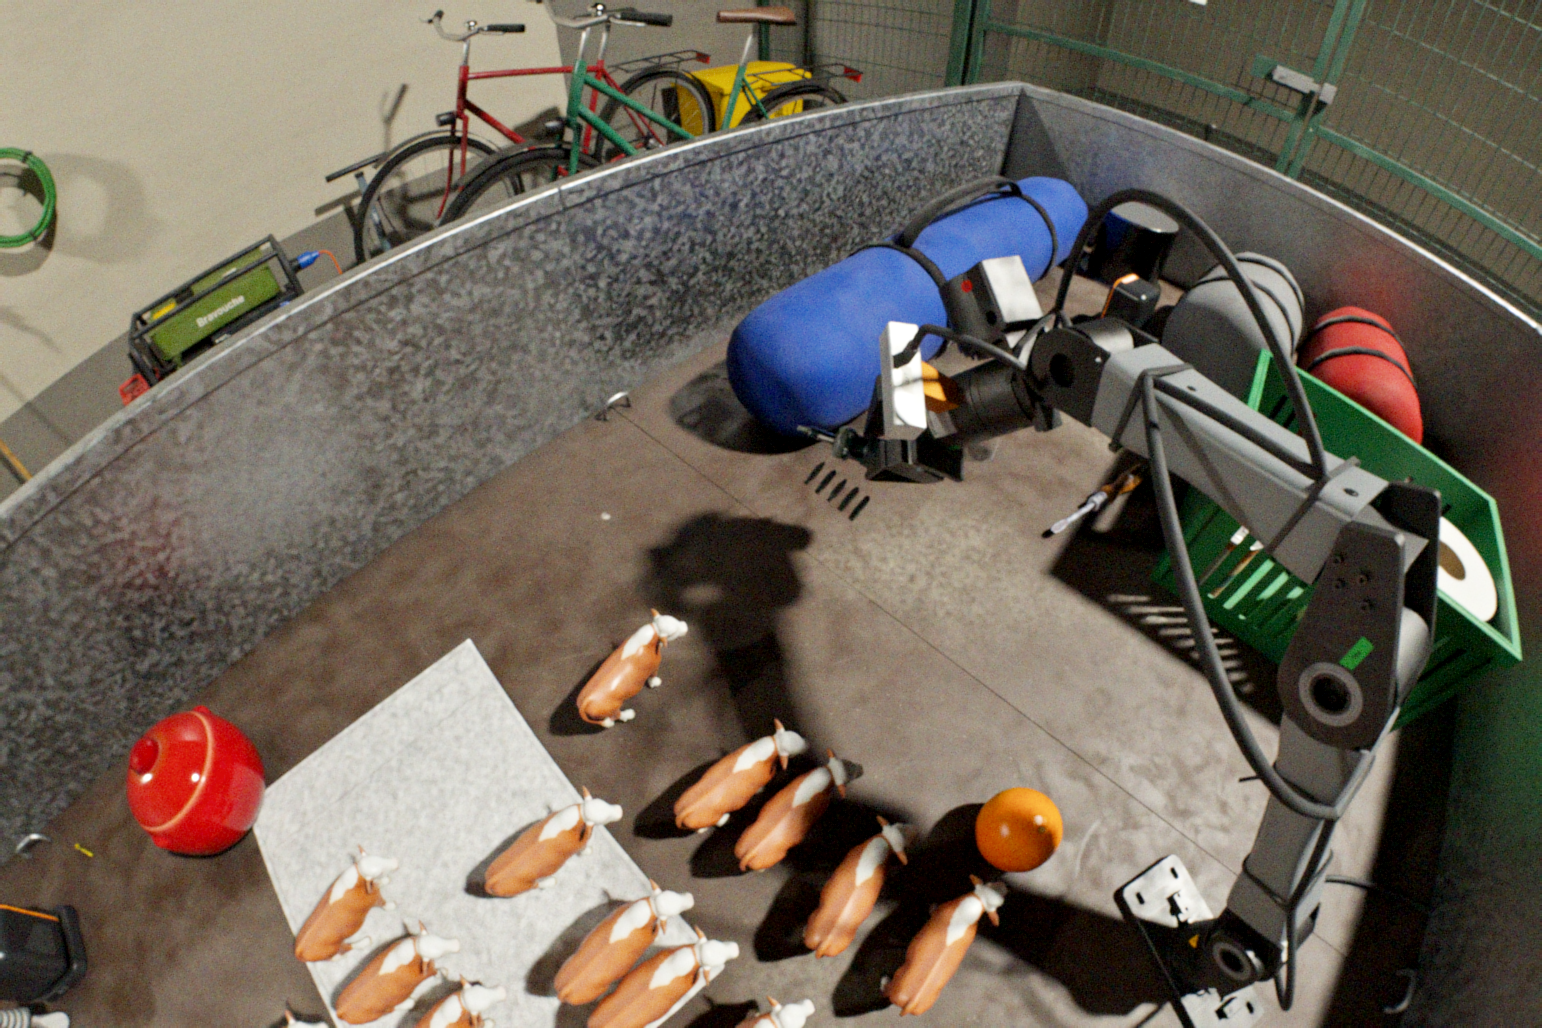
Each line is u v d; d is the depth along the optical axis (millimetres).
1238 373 814
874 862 422
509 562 692
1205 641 187
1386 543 186
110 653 444
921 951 386
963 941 385
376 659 604
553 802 513
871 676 603
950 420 469
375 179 1519
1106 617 642
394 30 1622
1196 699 571
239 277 1445
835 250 1063
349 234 2004
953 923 391
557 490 766
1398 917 386
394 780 515
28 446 1311
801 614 650
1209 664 185
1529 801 328
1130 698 577
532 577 679
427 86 1865
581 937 438
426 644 619
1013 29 1966
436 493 726
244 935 398
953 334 377
